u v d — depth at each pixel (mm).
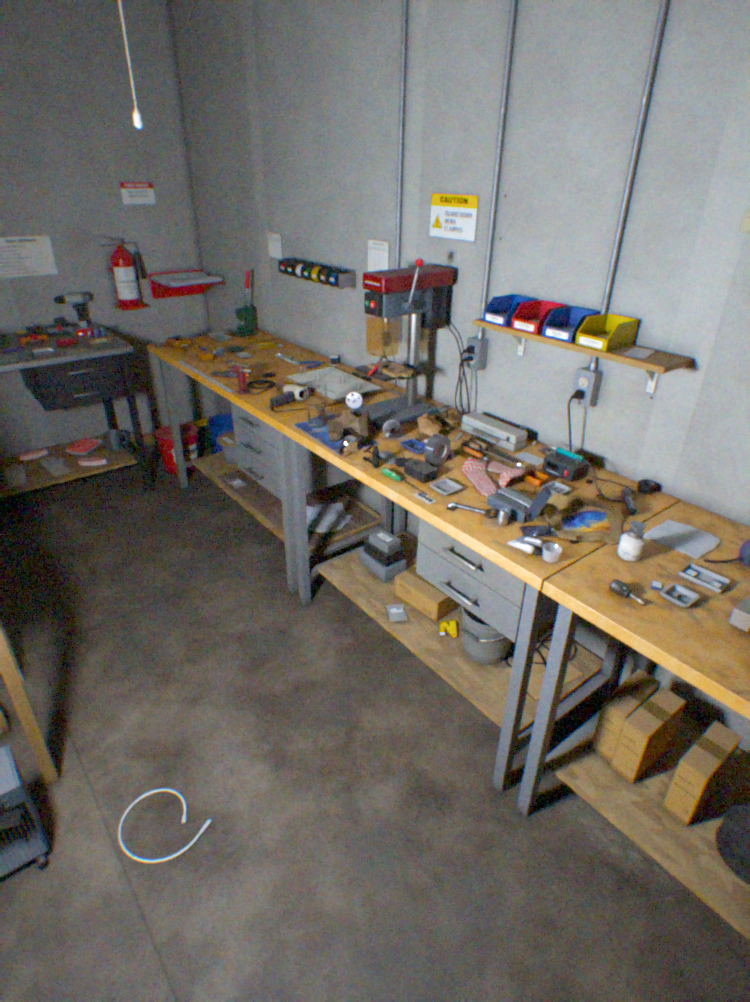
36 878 1678
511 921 1599
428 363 2530
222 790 1923
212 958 1515
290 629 2598
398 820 1843
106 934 1559
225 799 1896
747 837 1560
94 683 2312
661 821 1664
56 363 3052
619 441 1925
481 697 2046
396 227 2412
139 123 1261
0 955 1514
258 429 2578
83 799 1889
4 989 1452
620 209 1686
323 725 2153
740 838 1557
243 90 3016
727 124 1441
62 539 3195
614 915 1616
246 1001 1438
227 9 2920
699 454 1732
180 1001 1436
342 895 1650
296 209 2958
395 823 1834
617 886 1682
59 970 1488
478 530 1640
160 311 3969
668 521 1694
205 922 1587
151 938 1555
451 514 1714
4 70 3022
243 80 2991
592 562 1513
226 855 1742
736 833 1569
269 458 2576
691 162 1527
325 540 2891
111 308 3773
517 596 1597
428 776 1978
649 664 2041
